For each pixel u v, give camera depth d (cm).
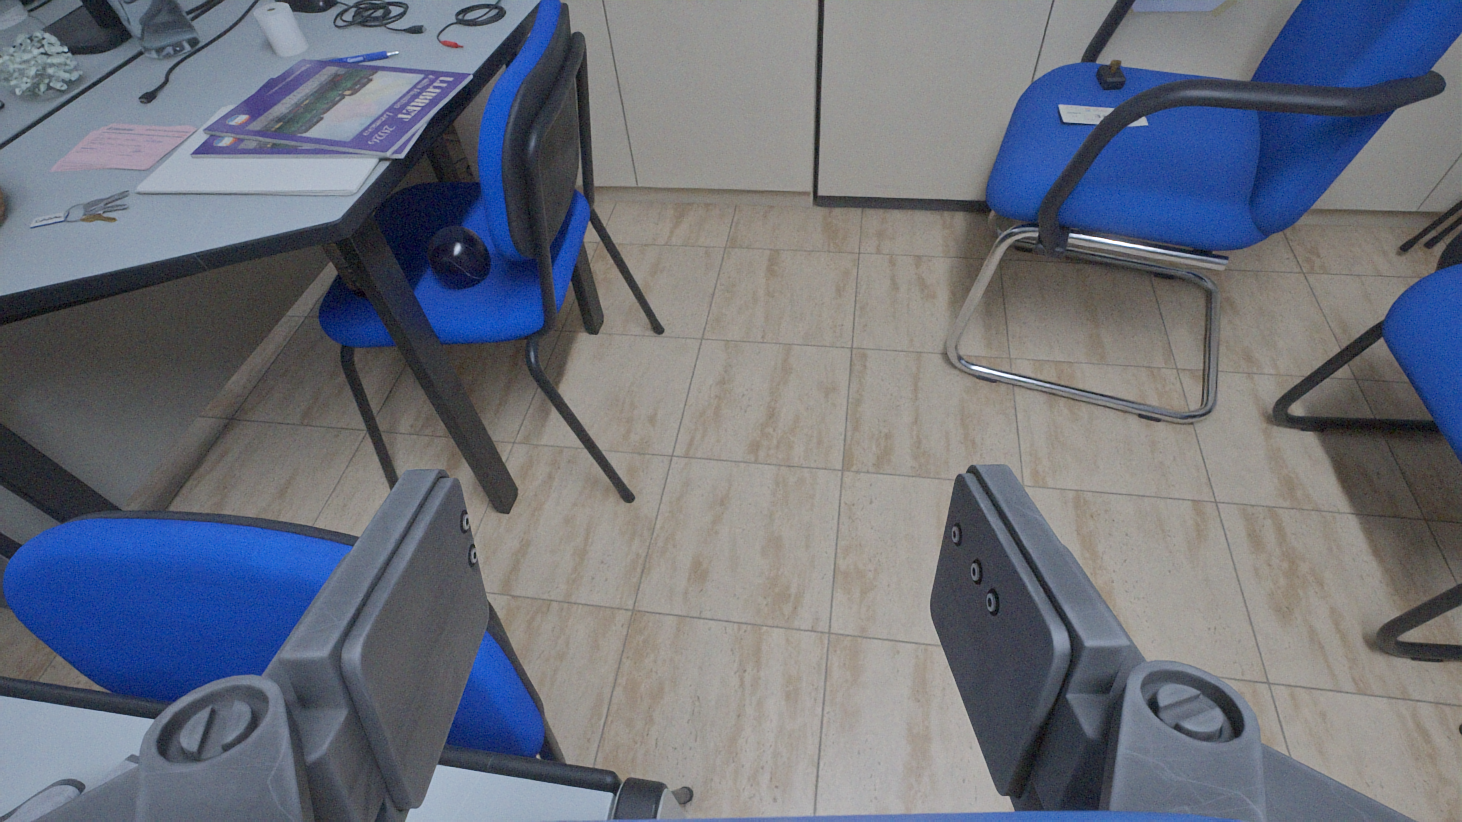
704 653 125.9
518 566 138.9
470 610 11.2
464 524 10.8
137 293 126.3
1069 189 115.0
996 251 135.7
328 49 111.7
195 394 139.8
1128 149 125.6
